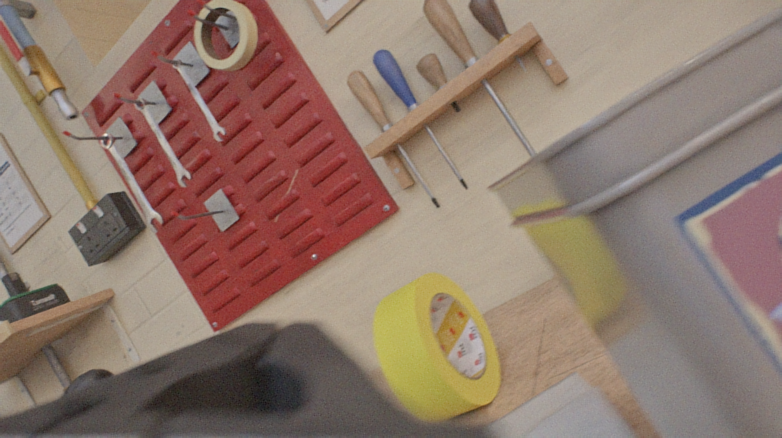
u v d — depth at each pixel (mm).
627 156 141
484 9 653
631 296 161
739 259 141
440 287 478
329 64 799
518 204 205
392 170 769
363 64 777
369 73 776
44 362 1202
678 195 143
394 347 426
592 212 153
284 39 804
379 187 785
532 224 196
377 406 87
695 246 142
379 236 817
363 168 790
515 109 704
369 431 62
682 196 143
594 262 172
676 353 155
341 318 871
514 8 683
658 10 623
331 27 782
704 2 604
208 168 905
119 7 1146
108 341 1106
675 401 180
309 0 786
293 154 834
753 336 140
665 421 203
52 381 1203
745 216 142
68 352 1163
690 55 618
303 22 803
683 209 142
